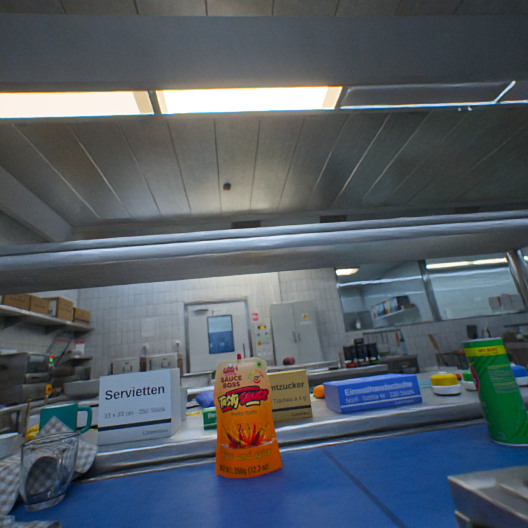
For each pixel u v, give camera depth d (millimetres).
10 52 2130
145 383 779
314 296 5923
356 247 912
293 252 893
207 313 5686
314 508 411
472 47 2480
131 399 767
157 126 3113
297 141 3581
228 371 614
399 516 371
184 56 2259
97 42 2163
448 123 3546
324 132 3468
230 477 551
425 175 4610
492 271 9880
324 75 2427
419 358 5715
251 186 4392
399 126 3503
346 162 4073
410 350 5748
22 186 3793
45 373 3322
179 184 4143
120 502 505
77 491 579
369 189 4856
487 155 4271
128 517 449
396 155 4049
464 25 2408
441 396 865
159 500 493
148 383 780
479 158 4322
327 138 3572
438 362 5306
